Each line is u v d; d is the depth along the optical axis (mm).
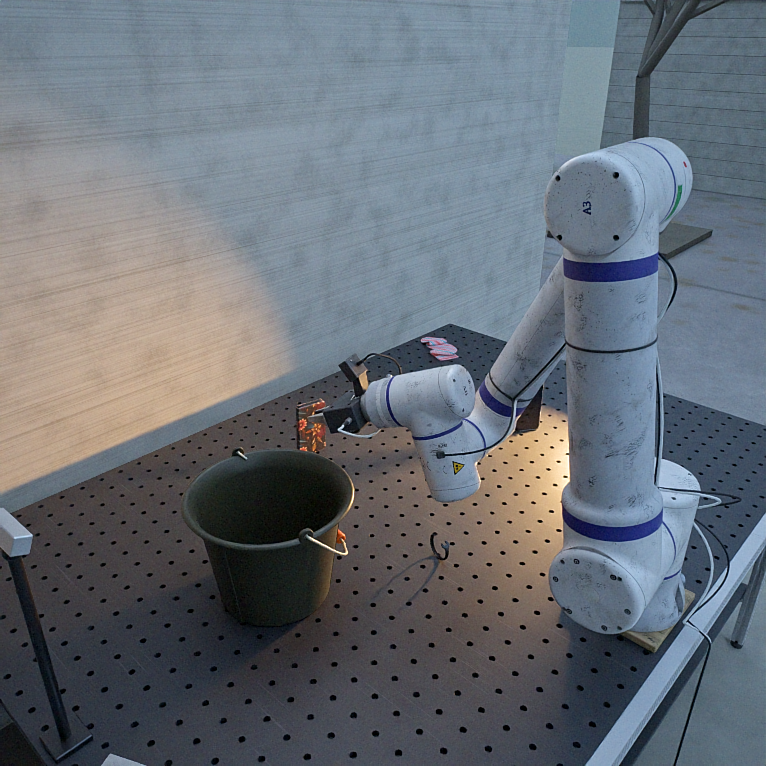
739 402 3870
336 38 2184
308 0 2062
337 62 2216
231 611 1353
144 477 1785
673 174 981
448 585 1446
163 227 1929
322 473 1429
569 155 11774
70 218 1729
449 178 2836
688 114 8991
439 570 1486
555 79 3212
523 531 1606
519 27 2884
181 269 2014
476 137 2890
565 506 1137
